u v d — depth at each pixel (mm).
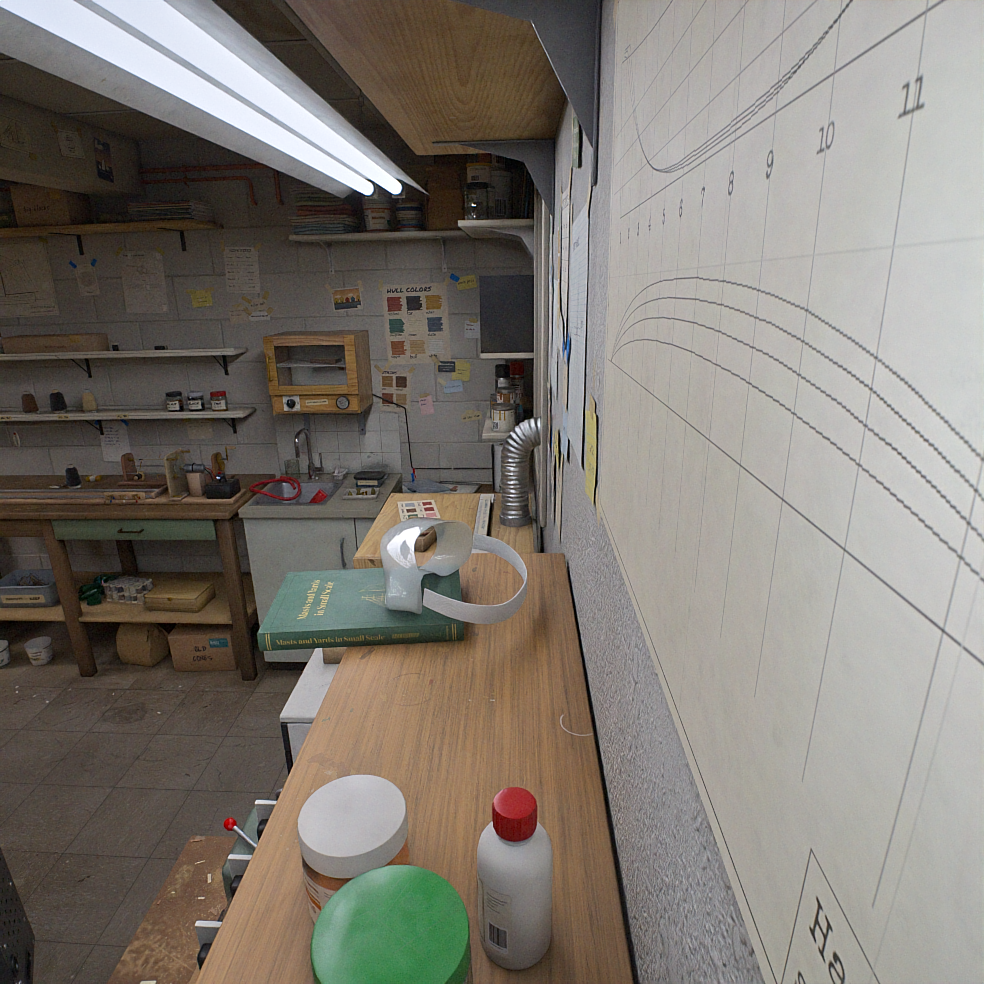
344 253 2921
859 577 123
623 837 415
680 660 260
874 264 117
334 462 3240
